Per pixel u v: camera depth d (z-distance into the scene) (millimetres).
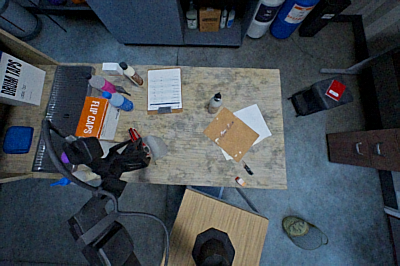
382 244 1326
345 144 1293
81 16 1817
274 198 1407
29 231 1377
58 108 629
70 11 1774
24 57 636
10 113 652
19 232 1377
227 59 1686
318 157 1473
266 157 605
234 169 597
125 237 180
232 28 1634
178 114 643
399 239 1275
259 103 648
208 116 640
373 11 1541
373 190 1411
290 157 1476
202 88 664
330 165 1458
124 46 1732
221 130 622
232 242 518
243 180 589
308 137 1511
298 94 1435
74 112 645
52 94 645
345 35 1727
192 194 549
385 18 1435
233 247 508
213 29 1600
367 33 1589
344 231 1349
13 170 606
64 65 666
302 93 1504
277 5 1311
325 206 1389
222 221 531
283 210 1387
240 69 679
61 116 624
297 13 1375
